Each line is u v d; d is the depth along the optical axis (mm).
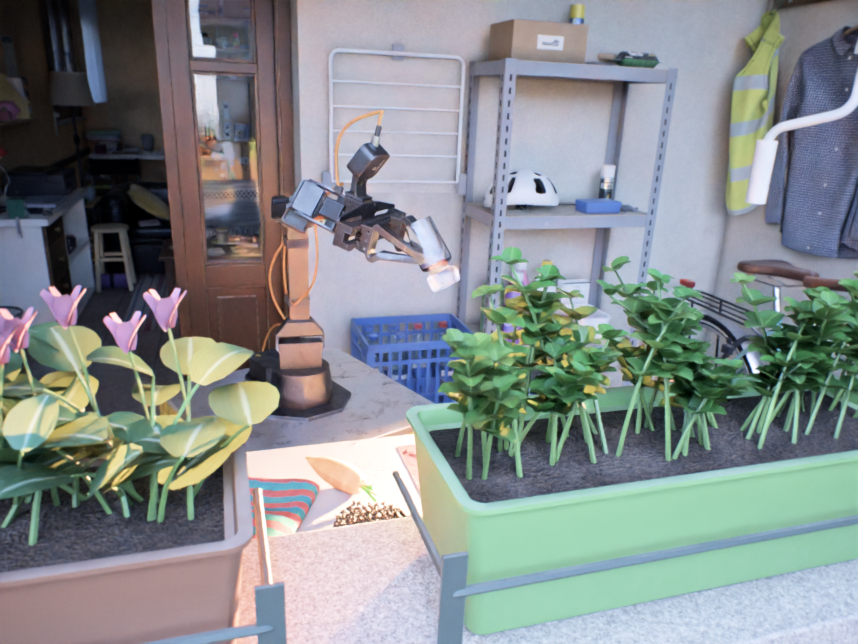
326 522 952
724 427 677
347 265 2452
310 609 583
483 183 2502
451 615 505
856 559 680
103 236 5378
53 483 431
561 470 585
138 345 3904
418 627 569
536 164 2540
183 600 453
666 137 2301
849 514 638
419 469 644
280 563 639
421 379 2443
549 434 621
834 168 2295
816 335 644
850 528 648
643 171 2684
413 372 2531
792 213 2450
